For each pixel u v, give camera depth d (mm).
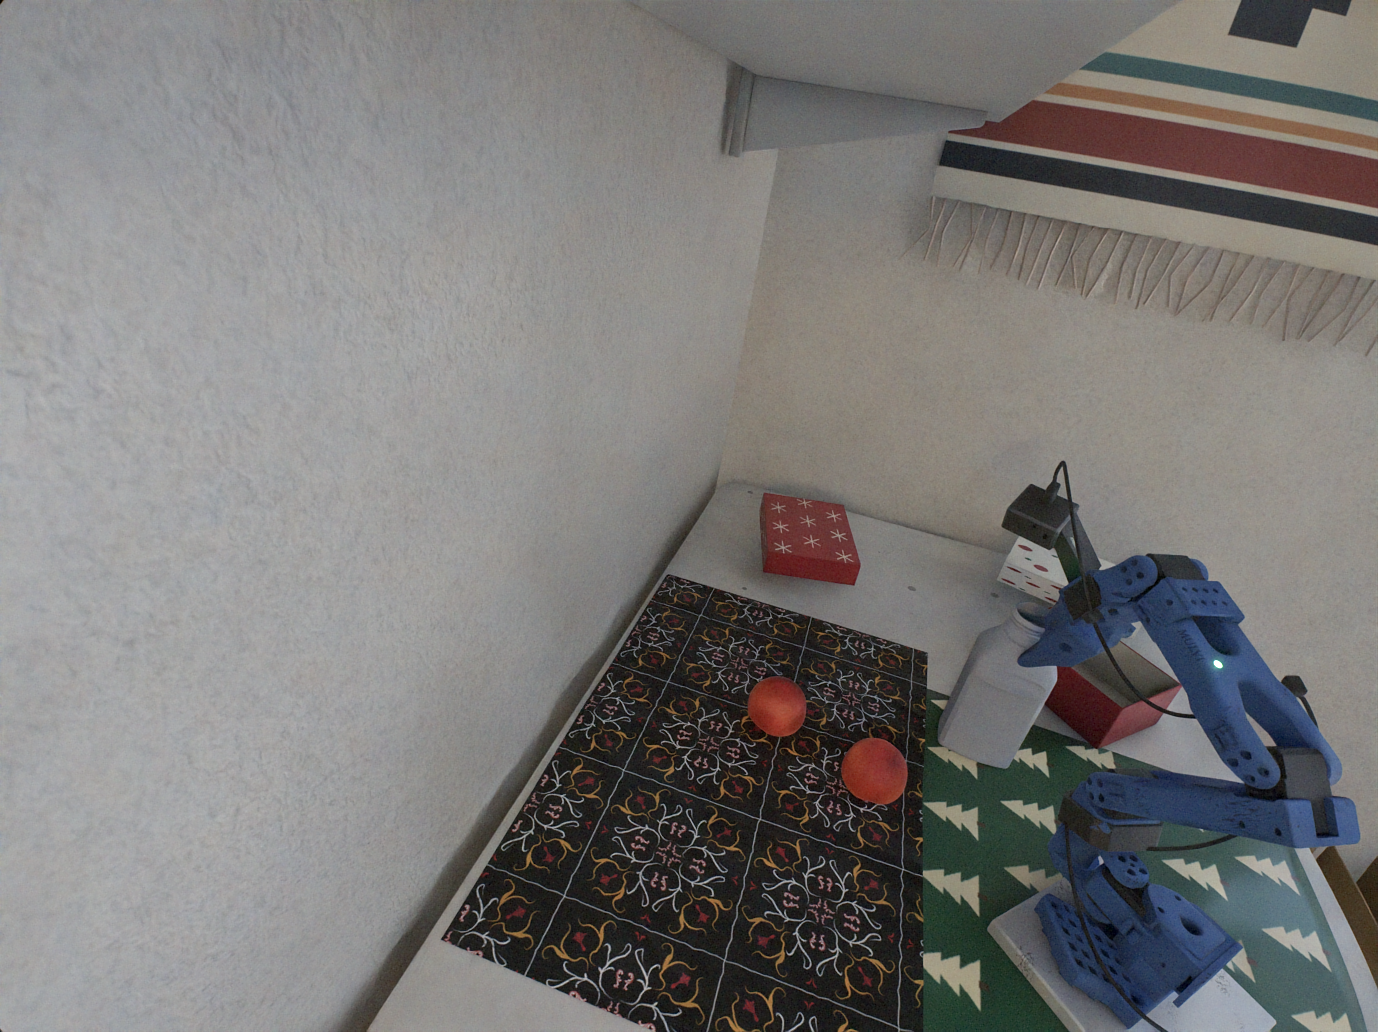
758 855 538
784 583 881
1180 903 458
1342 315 830
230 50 191
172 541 217
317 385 258
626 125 453
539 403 444
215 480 226
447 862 501
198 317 205
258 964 317
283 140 215
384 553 327
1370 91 719
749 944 476
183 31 178
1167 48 753
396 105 257
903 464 1079
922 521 1113
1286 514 949
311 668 298
